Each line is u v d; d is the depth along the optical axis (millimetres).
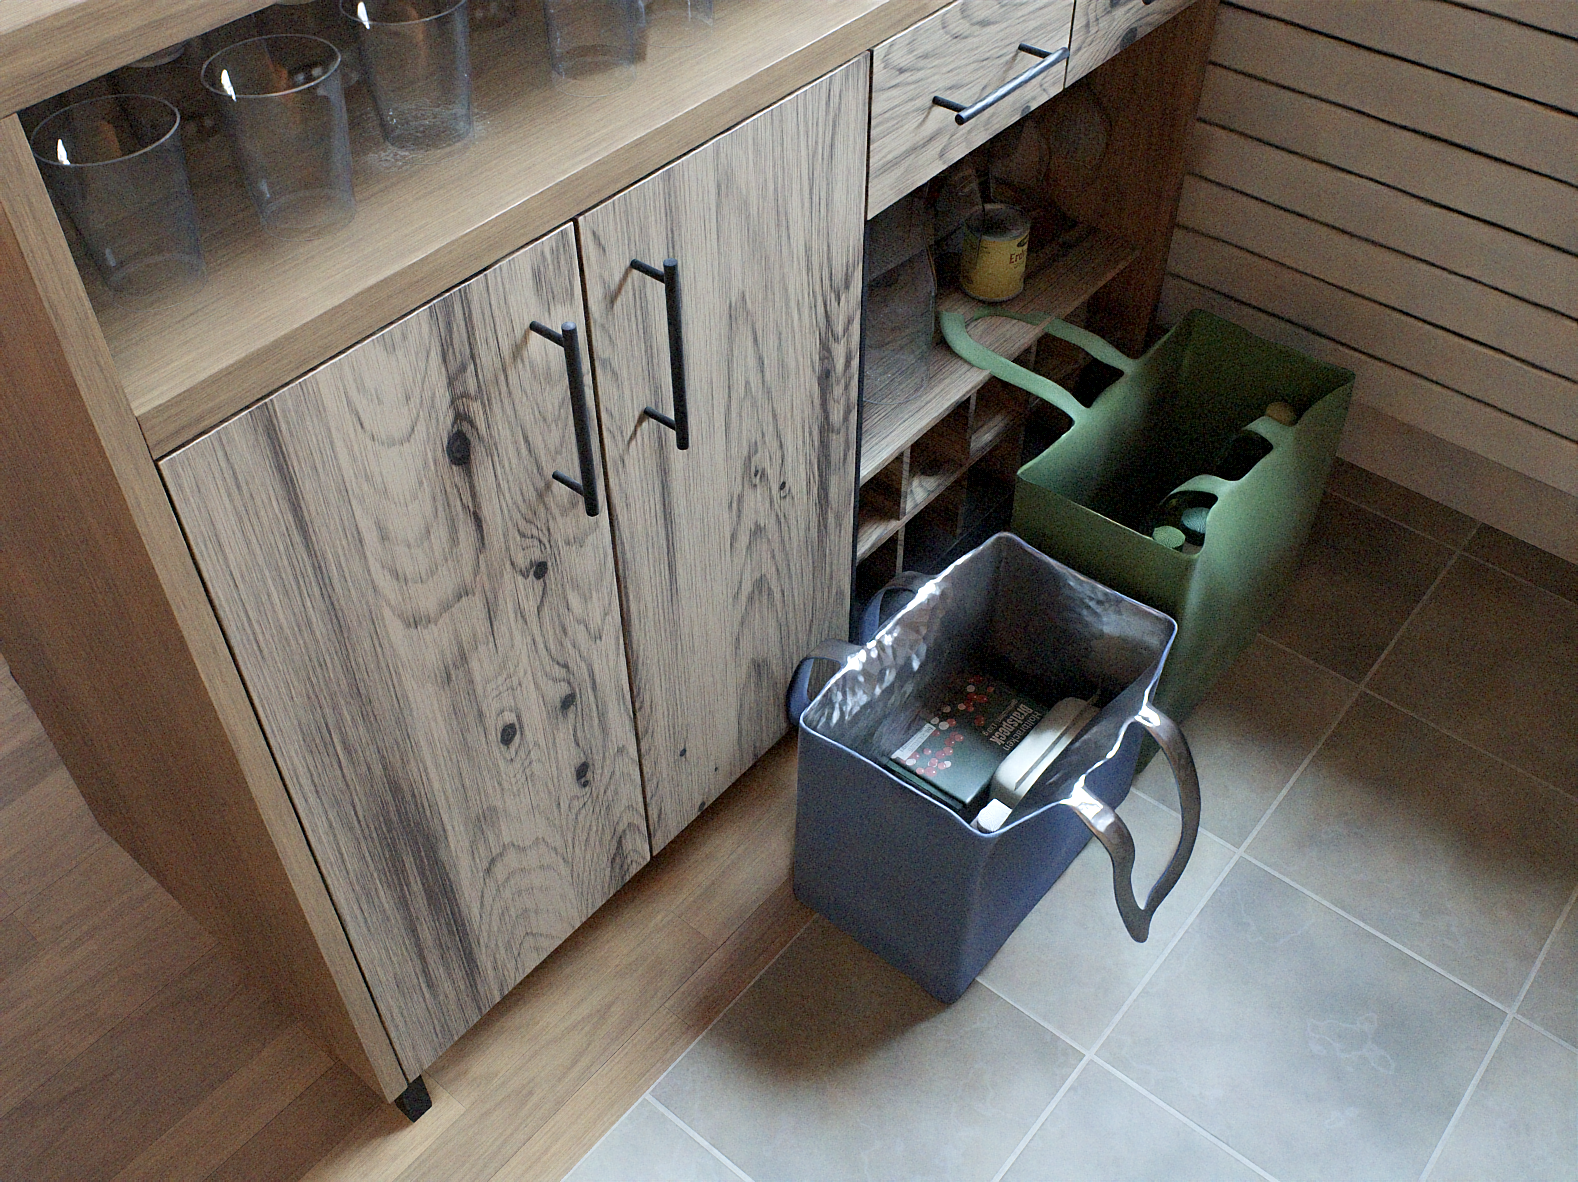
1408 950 1500
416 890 1156
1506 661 1778
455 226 879
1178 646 1509
